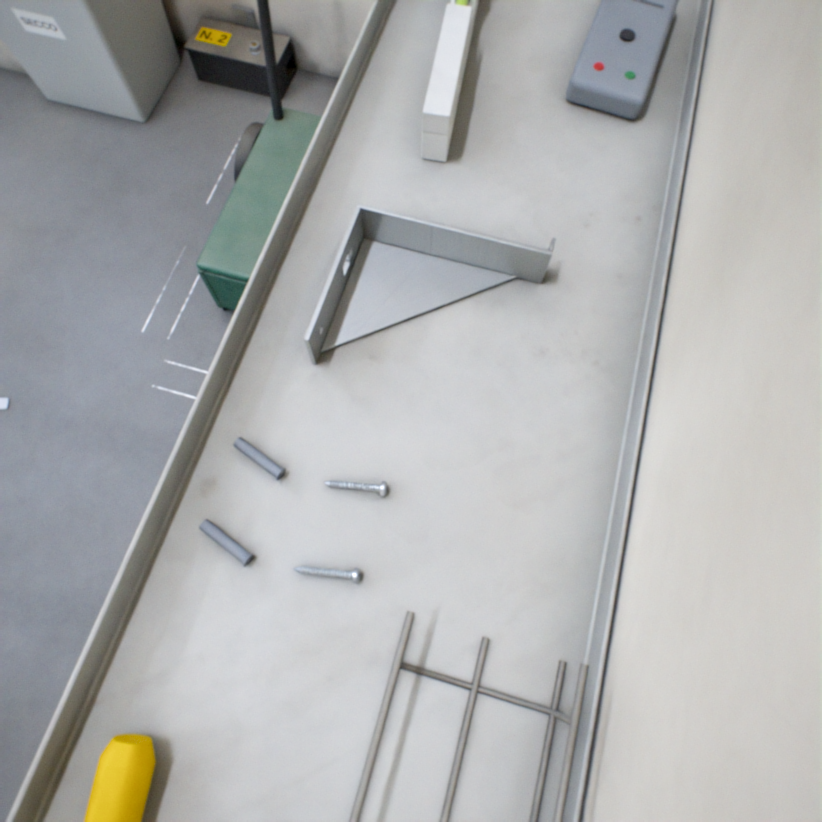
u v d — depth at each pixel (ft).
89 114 5.695
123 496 4.423
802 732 0.589
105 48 4.898
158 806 1.167
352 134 1.762
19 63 5.761
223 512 1.368
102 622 1.208
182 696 1.235
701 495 0.970
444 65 1.636
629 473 1.336
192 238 5.223
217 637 1.275
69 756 1.194
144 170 5.473
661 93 1.836
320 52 5.696
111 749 1.113
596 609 1.302
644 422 1.386
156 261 5.136
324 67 5.839
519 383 1.491
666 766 0.841
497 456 1.424
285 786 1.182
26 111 5.696
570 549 1.351
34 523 4.345
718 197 1.296
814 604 0.623
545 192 1.698
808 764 0.569
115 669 1.251
